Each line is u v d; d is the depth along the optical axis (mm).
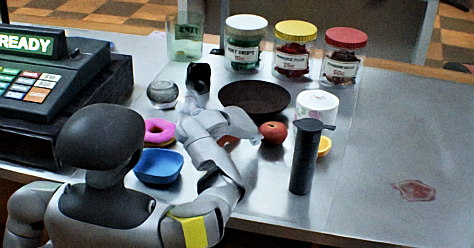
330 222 1190
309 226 1178
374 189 1284
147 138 1367
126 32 2054
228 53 1673
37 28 1389
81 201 911
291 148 1407
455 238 1149
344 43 1553
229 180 1089
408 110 1575
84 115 831
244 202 1236
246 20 1652
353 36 1589
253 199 1245
